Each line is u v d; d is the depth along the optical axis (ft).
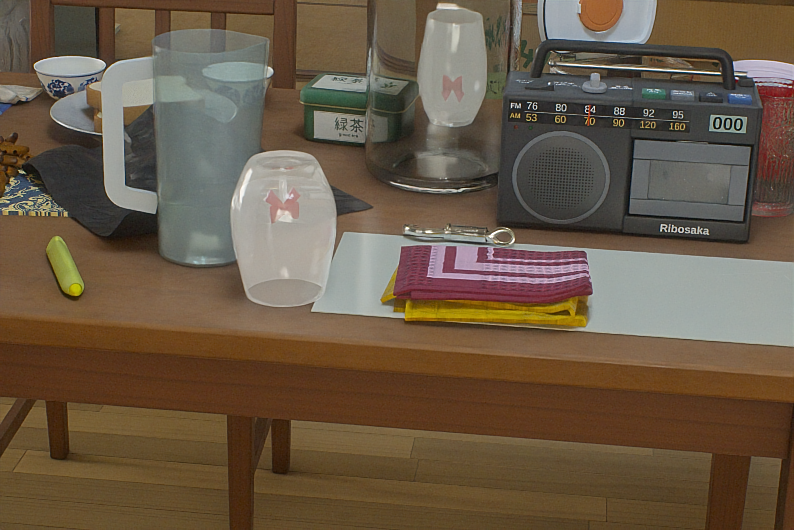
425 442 9.107
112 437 9.052
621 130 5.354
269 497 8.505
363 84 6.329
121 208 5.506
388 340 4.667
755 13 13.880
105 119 5.008
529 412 4.861
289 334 4.689
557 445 9.119
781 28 13.859
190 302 4.871
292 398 4.932
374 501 8.499
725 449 4.833
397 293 4.798
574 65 5.544
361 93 6.221
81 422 9.203
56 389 5.010
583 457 9.001
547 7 5.882
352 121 6.241
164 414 9.323
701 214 5.420
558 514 8.433
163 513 8.327
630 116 5.333
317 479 8.693
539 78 5.514
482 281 4.853
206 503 8.430
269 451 8.958
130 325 4.728
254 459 7.409
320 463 8.852
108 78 4.966
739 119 5.297
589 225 5.479
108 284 4.978
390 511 8.411
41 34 8.017
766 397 4.583
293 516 8.338
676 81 5.534
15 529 8.143
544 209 5.471
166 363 4.938
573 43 5.465
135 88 6.347
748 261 5.293
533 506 8.500
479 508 8.465
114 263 5.133
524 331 4.750
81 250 5.225
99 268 5.092
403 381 4.872
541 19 5.911
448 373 4.666
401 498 8.535
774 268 5.243
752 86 5.492
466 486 8.671
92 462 8.788
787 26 13.853
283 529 8.220
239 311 4.821
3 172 5.695
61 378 4.995
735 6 13.897
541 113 5.363
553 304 4.767
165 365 4.941
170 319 4.754
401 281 4.861
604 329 4.766
